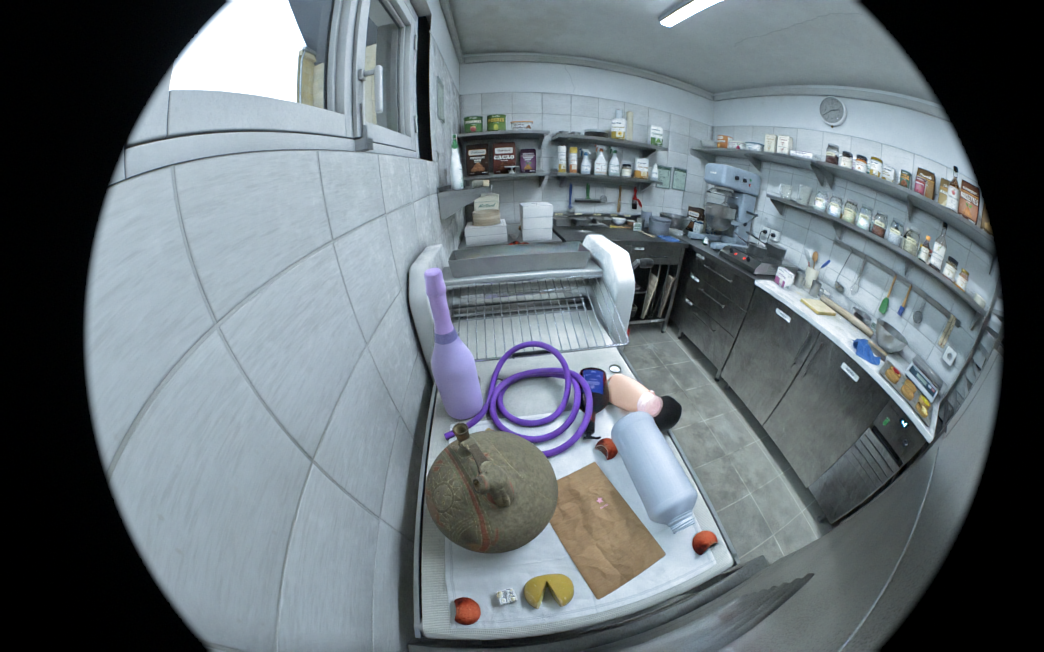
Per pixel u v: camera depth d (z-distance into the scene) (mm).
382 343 506
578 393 548
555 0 707
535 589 260
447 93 1107
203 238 93
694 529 334
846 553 88
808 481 903
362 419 381
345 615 155
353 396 365
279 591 92
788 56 573
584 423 502
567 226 2184
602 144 1986
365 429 384
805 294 1214
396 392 549
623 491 412
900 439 395
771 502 997
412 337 705
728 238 1941
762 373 1356
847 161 676
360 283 420
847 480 648
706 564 277
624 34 1025
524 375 634
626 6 695
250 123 128
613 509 384
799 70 641
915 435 316
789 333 1132
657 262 2007
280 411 196
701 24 675
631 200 2324
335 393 315
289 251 223
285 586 103
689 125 1910
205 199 84
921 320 473
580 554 322
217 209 102
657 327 2535
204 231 93
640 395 502
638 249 1919
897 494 79
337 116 320
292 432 208
